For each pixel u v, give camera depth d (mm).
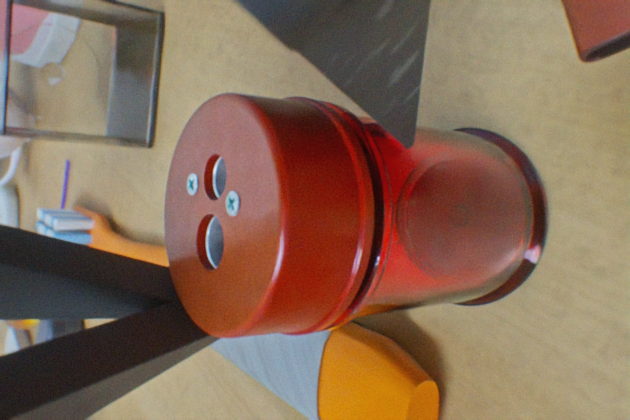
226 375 235
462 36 143
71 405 82
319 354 153
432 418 137
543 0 126
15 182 621
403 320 156
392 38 63
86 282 96
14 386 74
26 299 95
